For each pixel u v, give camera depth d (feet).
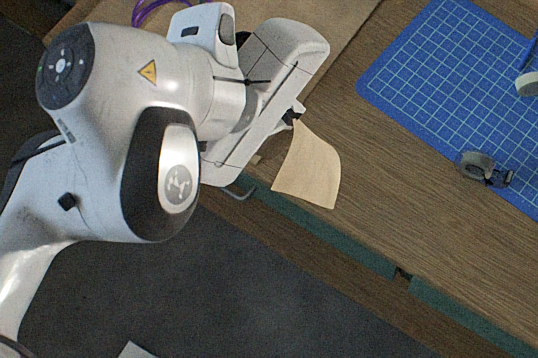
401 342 6.130
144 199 1.708
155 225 1.757
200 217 6.494
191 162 1.829
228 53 2.072
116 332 6.020
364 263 4.207
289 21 2.252
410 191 3.808
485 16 4.293
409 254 3.665
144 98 1.743
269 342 6.067
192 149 1.833
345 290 5.568
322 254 5.678
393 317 5.501
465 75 4.113
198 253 6.354
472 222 3.755
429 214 3.761
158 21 4.150
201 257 6.340
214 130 2.057
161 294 6.181
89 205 1.735
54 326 6.004
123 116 1.696
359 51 4.152
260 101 2.235
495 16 4.309
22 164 1.868
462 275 3.634
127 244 6.348
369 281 5.608
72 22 4.136
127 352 3.699
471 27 4.254
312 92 4.023
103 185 1.695
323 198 2.985
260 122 2.358
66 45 1.665
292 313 6.182
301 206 3.807
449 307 3.968
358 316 6.203
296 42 2.169
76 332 5.996
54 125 6.792
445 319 5.516
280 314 6.172
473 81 4.099
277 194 4.031
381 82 4.062
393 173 3.846
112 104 1.669
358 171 3.839
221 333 6.074
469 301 3.580
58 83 1.642
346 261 5.665
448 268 3.645
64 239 1.924
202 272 6.285
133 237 1.762
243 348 6.033
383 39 4.195
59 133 1.933
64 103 1.629
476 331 4.072
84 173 1.710
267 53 2.182
